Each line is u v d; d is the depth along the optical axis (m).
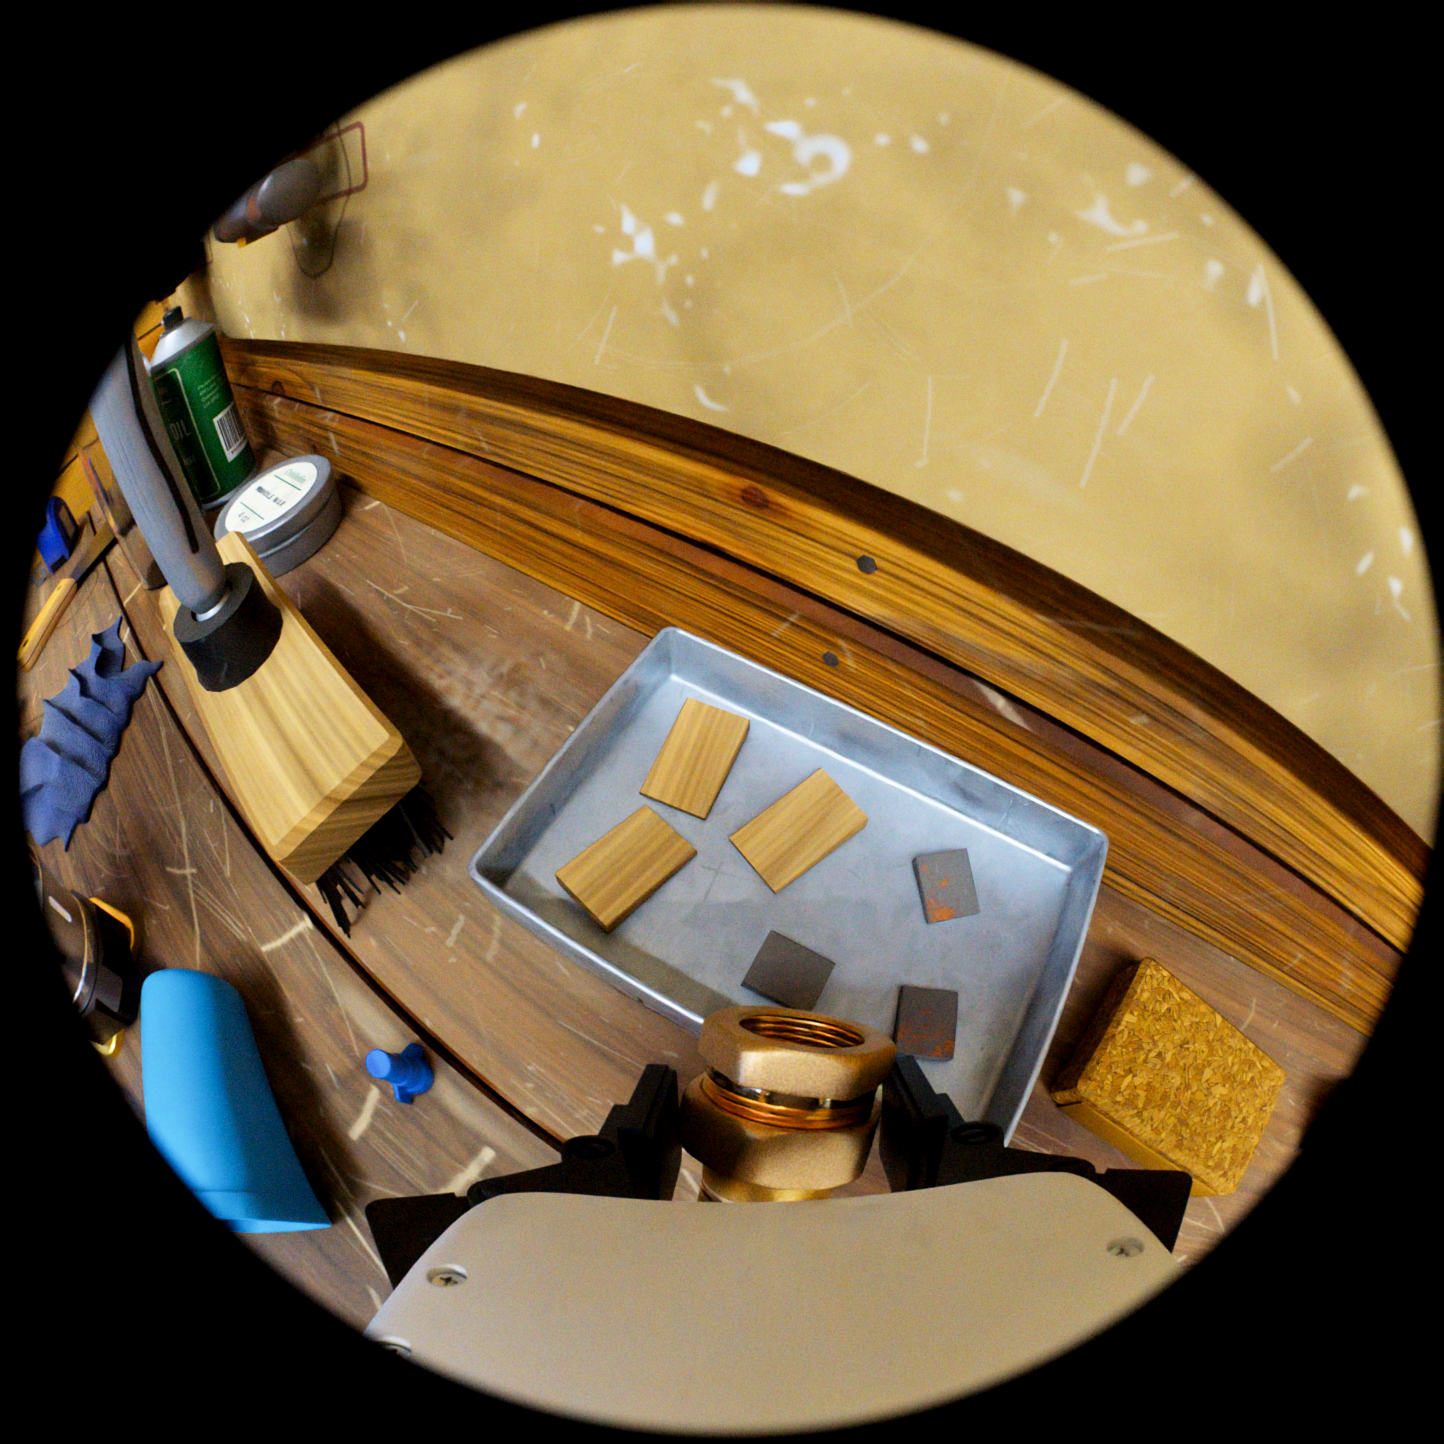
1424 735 0.093
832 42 0.076
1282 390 0.082
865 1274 0.053
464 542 0.358
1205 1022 0.177
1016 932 0.228
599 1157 0.102
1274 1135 0.159
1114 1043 0.177
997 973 0.218
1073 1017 0.209
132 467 0.118
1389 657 0.095
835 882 0.240
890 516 0.195
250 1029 0.172
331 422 0.352
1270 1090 0.154
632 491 0.252
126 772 0.245
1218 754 0.172
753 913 0.232
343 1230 0.143
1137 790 0.207
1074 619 0.179
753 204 0.123
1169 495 0.119
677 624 0.298
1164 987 0.188
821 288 0.134
